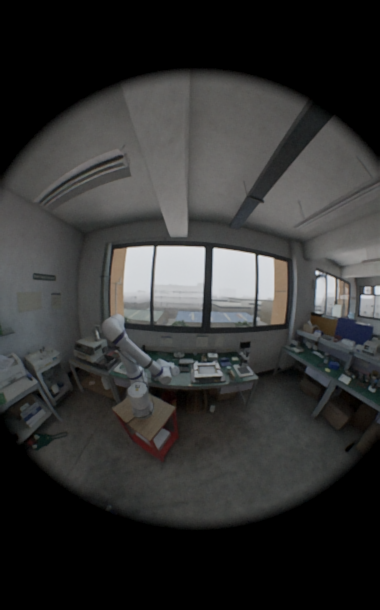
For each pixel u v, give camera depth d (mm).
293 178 539
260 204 1116
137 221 1642
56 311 1119
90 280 1657
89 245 1605
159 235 1705
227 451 574
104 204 1016
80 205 834
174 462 443
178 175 566
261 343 1930
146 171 688
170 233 1564
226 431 858
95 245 1619
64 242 1120
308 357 1244
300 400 1024
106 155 247
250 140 323
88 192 693
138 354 649
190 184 940
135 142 333
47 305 931
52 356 727
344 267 1875
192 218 1673
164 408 701
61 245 1071
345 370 605
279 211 1132
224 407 1284
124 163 358
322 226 1008
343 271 1936
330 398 670
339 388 667
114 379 1008
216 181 874
